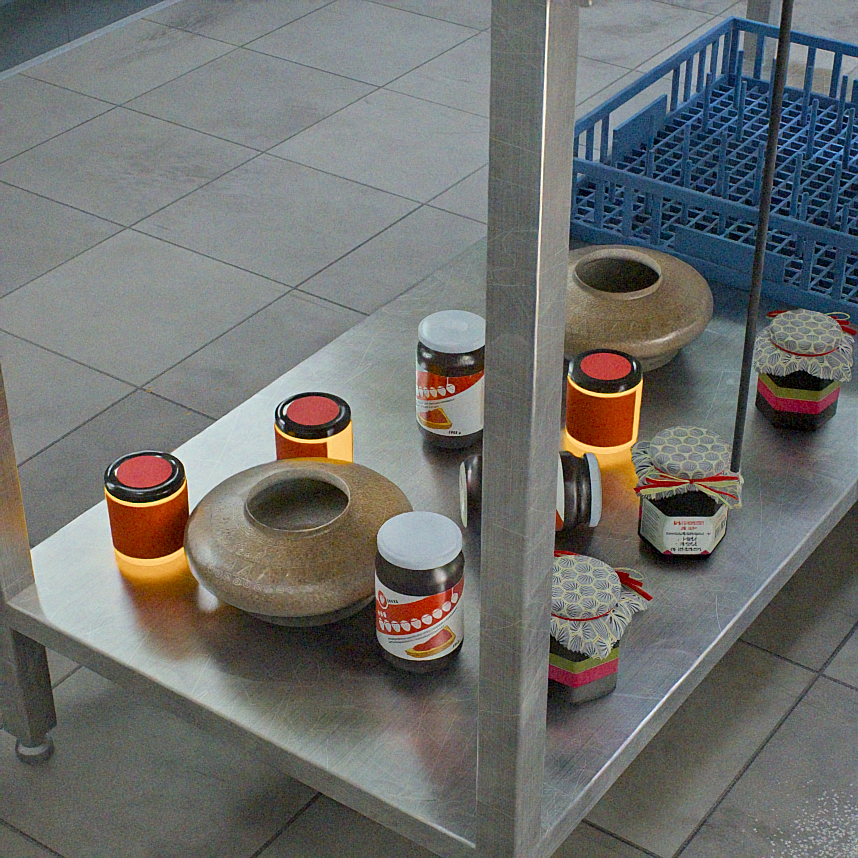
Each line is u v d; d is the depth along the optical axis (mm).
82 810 1620
